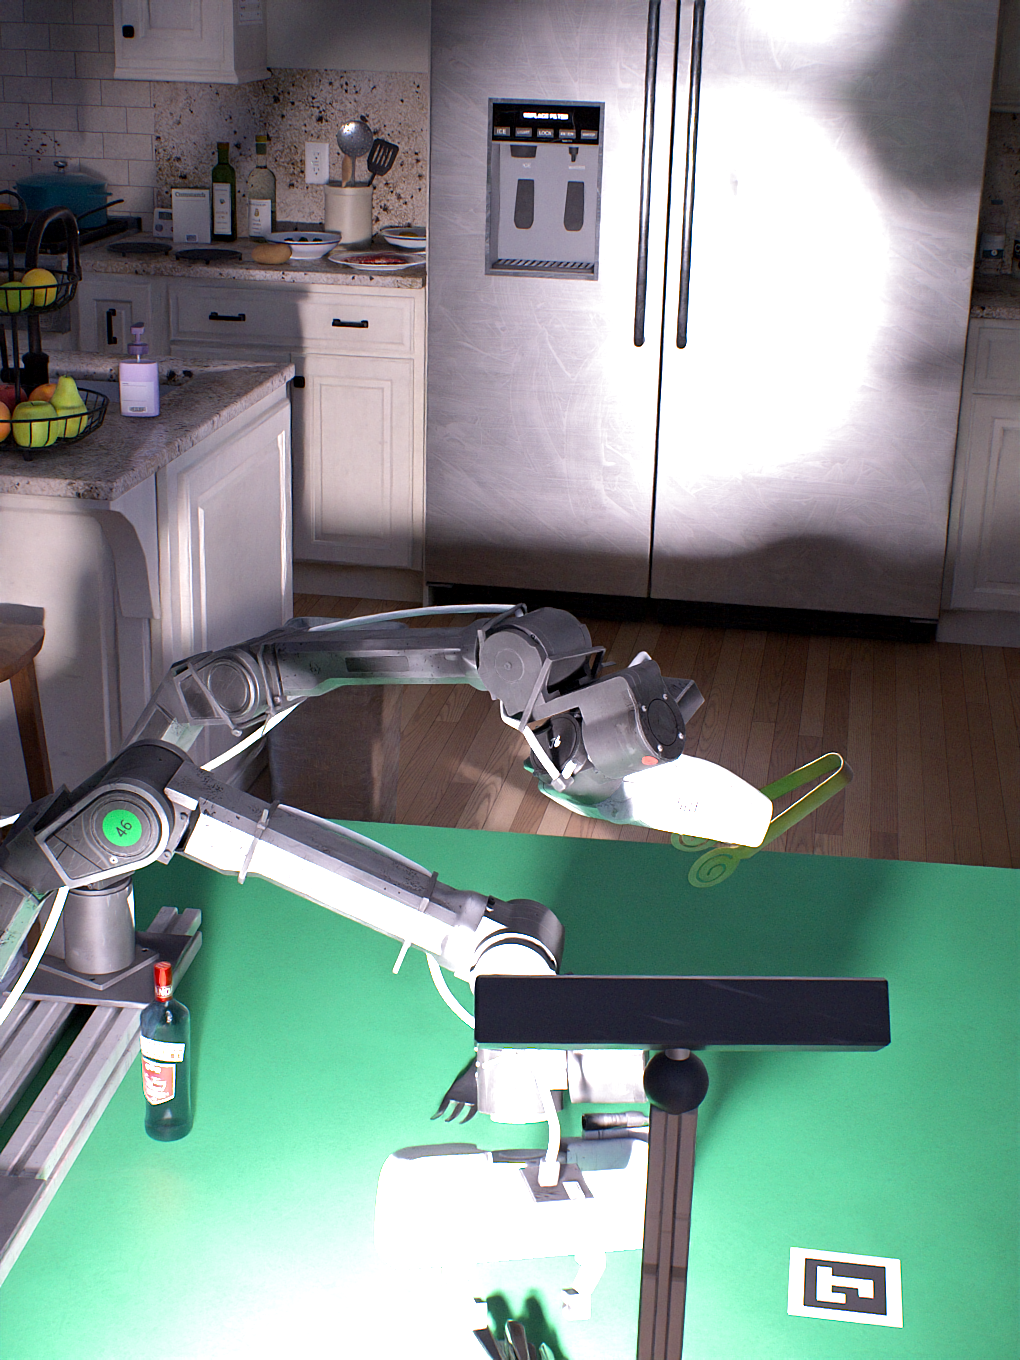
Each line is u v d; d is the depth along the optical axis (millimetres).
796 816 1606
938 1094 1796
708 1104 1770
